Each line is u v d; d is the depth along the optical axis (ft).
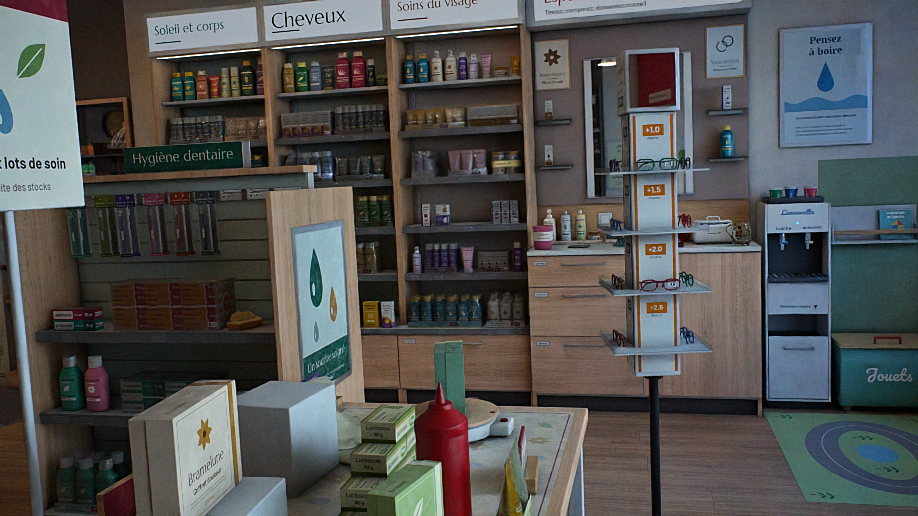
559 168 15.049
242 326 8.930
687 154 14.525
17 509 10.864
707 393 13.443
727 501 10.082
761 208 13.792
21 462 12.777
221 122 15.939
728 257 13.133
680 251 13.263
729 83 14.271
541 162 15.201
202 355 9.828
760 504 9.950
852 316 14.275
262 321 9.465
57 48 3.820
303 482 4.501
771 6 14.049
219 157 9.491
